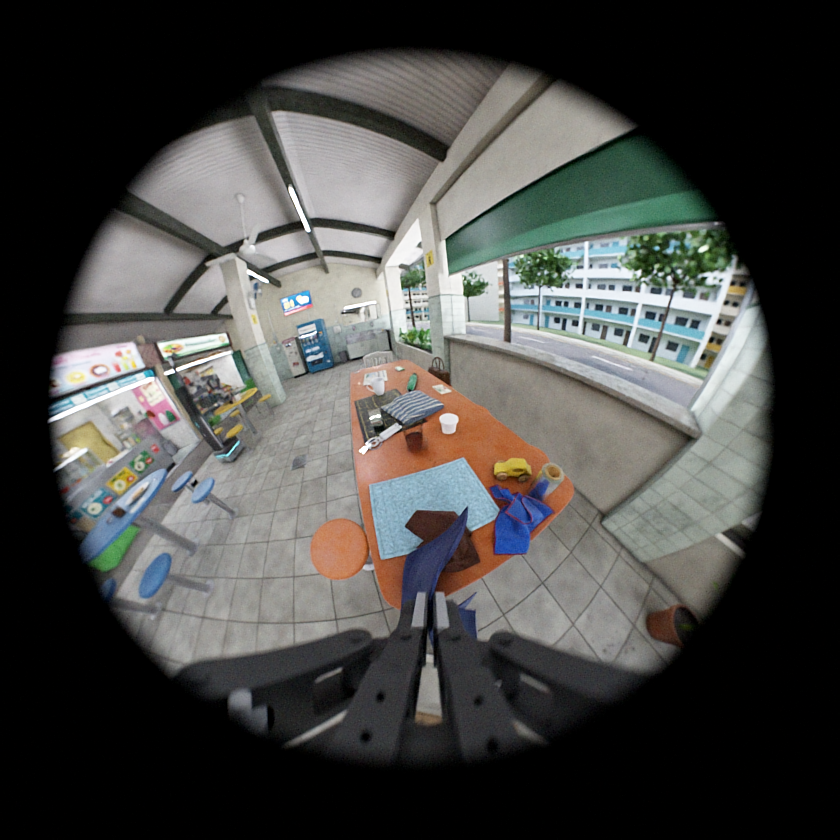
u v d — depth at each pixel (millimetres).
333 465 1514
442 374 1558
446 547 138
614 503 537
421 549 257
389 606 508
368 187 1096
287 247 2218
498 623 354
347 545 527
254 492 1158
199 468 1371
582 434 804
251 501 1058
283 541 794
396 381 1222
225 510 816
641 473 389
